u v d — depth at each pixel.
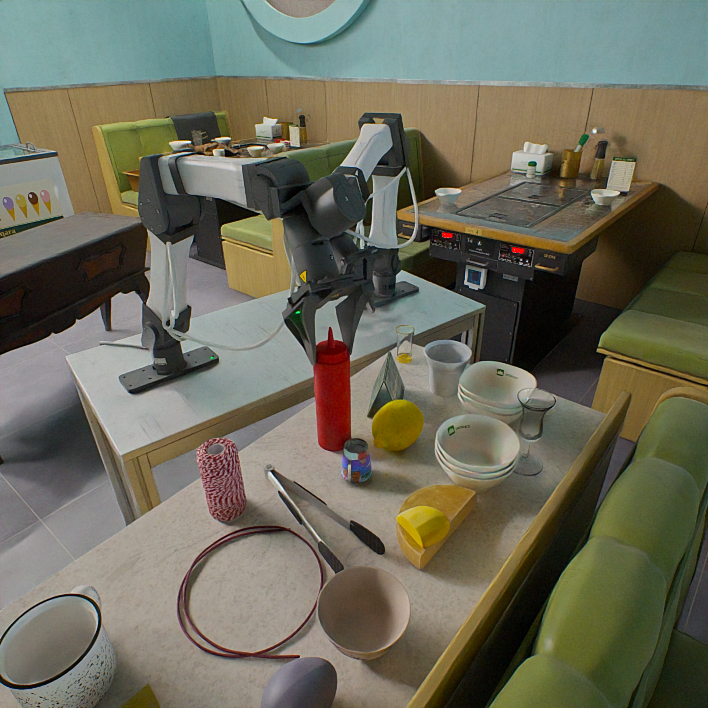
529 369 2.551
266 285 3.222
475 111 3.193
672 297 2.242
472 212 2.303
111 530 1.758
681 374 1.878
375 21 3.482
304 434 0.859
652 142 2.668
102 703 0.510
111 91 4.031
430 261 3.028
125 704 0.499
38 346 2.880
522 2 2.808
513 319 2.392
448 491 0.707
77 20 3.727
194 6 4.334
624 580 0.527
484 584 0.614
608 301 3.141
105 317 2.930
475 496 0.707
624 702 0.480
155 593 0.613
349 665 0.536
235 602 0.600
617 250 2.990
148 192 0.819
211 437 0.985
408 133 3.395
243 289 3.403
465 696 0.571
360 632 0.558
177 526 0.698
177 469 2.008
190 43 4.406
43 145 3.794
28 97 3.632
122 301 3.377
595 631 0.486
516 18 2.858
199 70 4.543
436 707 0.470
